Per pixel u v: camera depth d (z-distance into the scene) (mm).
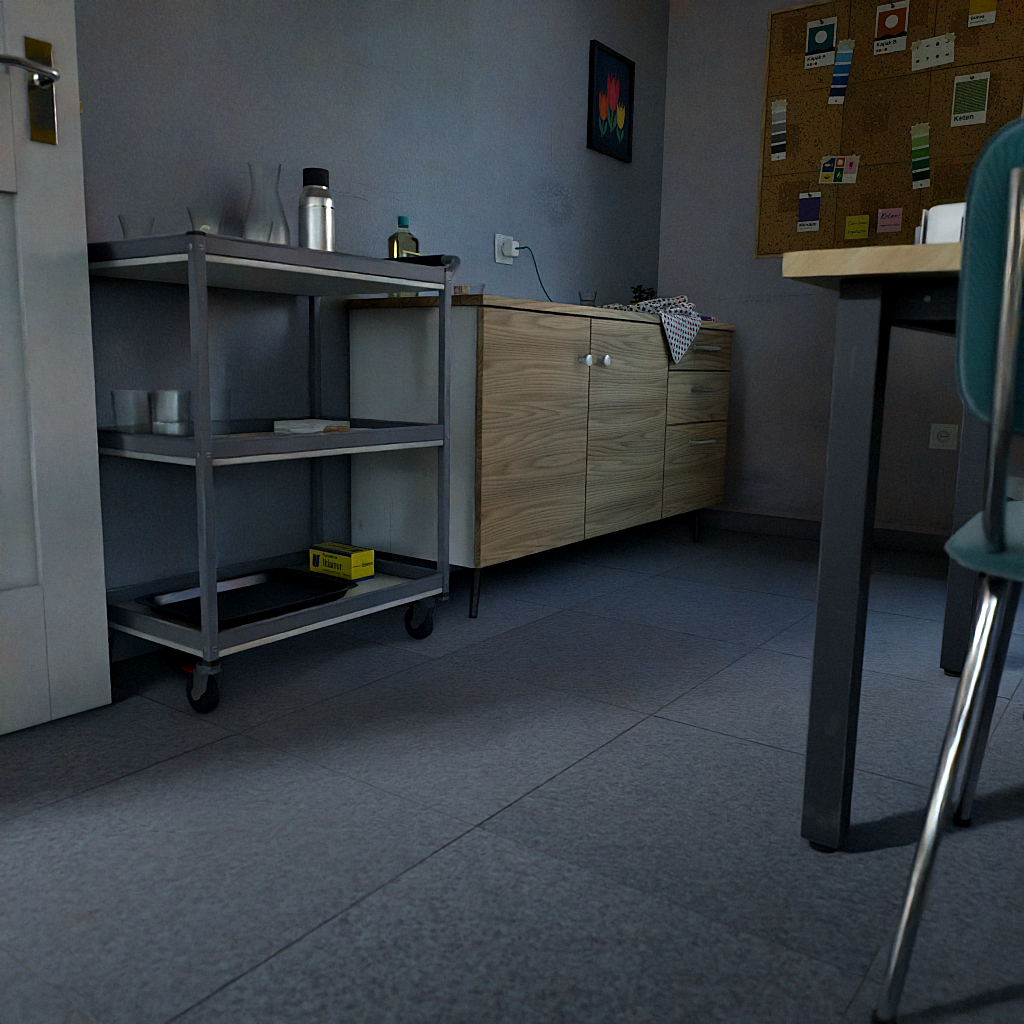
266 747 1448
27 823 1198
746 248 3343
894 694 1739
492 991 894
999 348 733
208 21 1871
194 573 1944
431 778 1350
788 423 3328
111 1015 851
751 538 3323
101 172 1724
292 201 2092
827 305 3198
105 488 1798
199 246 1405
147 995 878
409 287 1838
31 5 1370
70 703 1539
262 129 2005
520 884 1079
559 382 2287
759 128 3264
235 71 1935
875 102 3019
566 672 1829
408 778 1349
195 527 1976
